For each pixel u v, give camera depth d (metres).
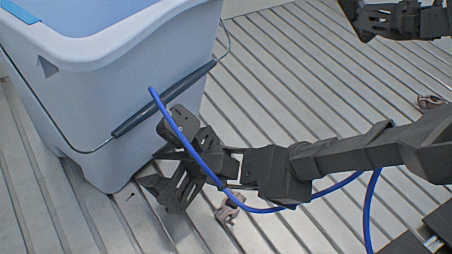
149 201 0.635
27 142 0.711
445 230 0.619
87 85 0.420
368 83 0.913
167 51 0.504
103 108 0.461
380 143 0.300
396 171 0.730
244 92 0.848
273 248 0.606
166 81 0.551
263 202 0.654
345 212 0.655
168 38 0.487
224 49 0.955
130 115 0.523
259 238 0.607
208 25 0.556
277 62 0.938
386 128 0.343
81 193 0.633
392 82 0.925
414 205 0.683
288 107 0.829
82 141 0.530
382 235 0.631
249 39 0.997
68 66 0.353
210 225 0.614
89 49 0.359
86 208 0.628
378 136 0.322
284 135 0.768
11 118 0.732
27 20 0.378
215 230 0.609
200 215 0.625
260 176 0.445
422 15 0.597
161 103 0.446
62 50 0.354
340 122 0.810
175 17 0.472
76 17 0.636
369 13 0.690
